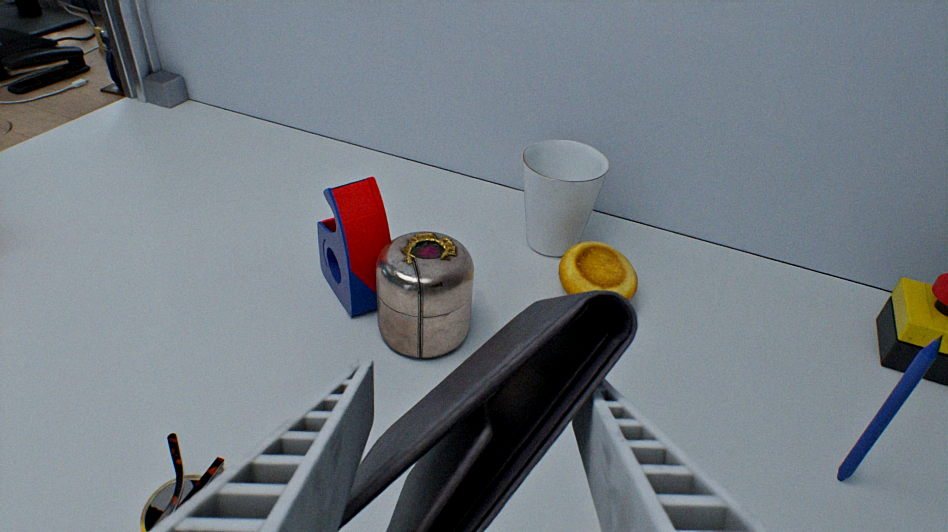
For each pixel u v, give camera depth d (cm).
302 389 49.8
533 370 18.0
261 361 51.8
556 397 13.4
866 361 56.0
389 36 71.5
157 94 86.5
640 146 66.6
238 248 63.5
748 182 64.0
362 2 70.5
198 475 42.3
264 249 63.6
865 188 59.8
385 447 16.3
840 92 56.3
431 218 69.8
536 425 13.2
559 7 62.1
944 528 43.5
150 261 61.0
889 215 60.3
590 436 12.9
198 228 65.7
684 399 51.3
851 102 56.3
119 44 84.3
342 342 54.0
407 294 48.3
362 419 13.8
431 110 74.6
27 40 121.0
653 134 65.3
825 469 46.8
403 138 78.5
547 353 18.0
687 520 8.9
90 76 119.8
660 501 8.9
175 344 52.7
